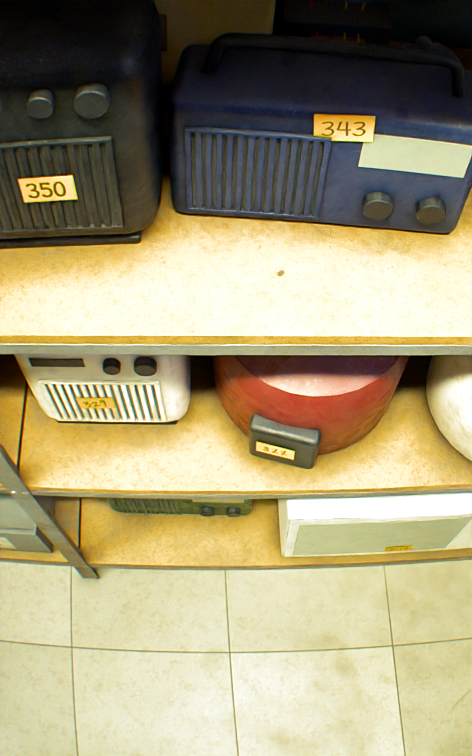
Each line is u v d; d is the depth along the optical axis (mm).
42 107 479
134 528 1329
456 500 1207
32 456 935
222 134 596
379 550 1350
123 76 490
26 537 1173
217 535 1357
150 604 1370
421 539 1311
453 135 615
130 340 626
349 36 754
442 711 1364
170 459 978
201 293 653
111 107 507
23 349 616
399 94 614
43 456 939
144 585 1387
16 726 1164
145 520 1342
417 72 635
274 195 671
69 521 1306
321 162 633
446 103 619
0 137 505
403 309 684
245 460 999
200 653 1339
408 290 696
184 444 993
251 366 858
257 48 619
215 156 623
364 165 642
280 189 660
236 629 1380
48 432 958
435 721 1350
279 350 667
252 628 1388
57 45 471
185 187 655
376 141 617
